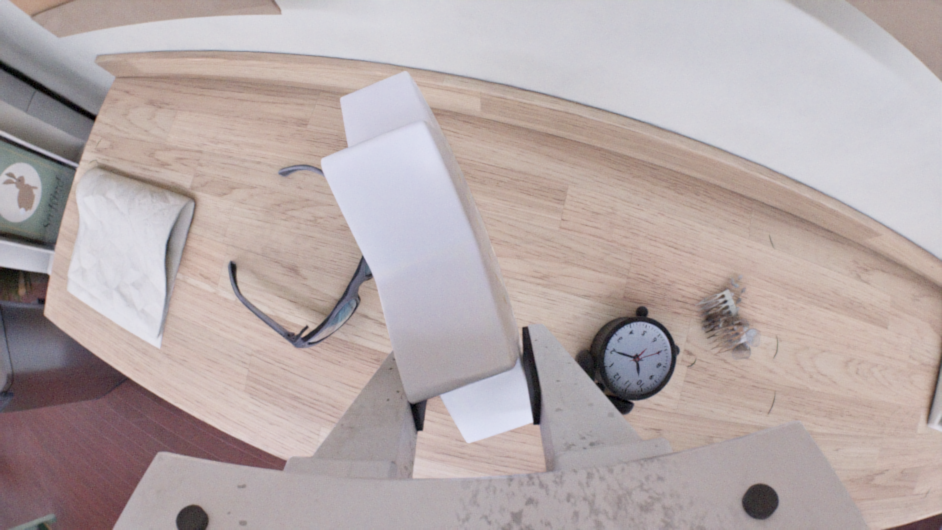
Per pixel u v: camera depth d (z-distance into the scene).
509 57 0.283
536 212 0.355
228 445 1.204
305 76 0.354
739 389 0.325
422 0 0.237
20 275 1.081
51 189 0.414
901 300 0.323
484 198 0.358
